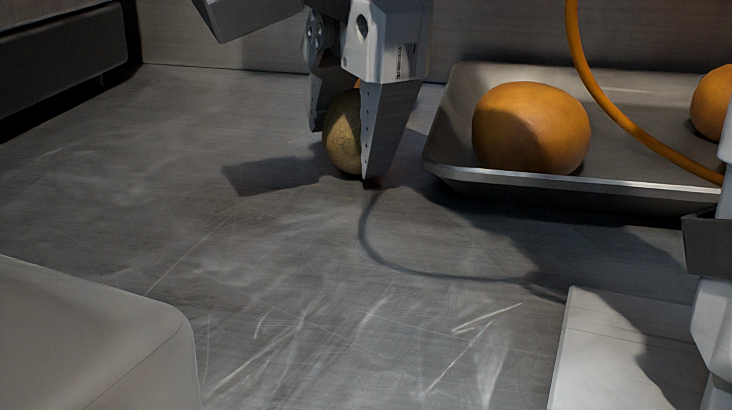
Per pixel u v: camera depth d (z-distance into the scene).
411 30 0.329
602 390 0.219
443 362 0.249
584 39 0.557
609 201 0.350
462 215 0.359
